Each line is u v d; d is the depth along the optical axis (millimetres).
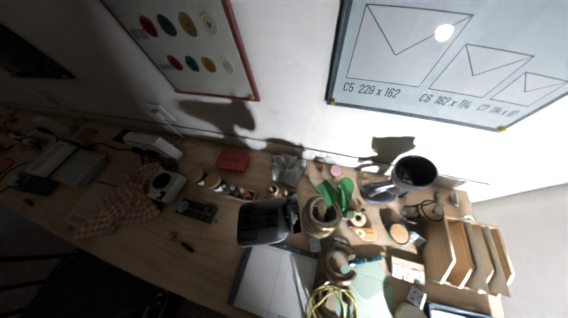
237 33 233
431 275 367
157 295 841
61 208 519
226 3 198
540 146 273
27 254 1221
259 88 338
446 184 491
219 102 415
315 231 365
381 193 487
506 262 316
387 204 487
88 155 601
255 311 357
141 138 517
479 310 343
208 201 514
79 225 480
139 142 510
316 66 262
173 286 393
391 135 368
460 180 448
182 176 531
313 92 313
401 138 368
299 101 345
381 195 484
